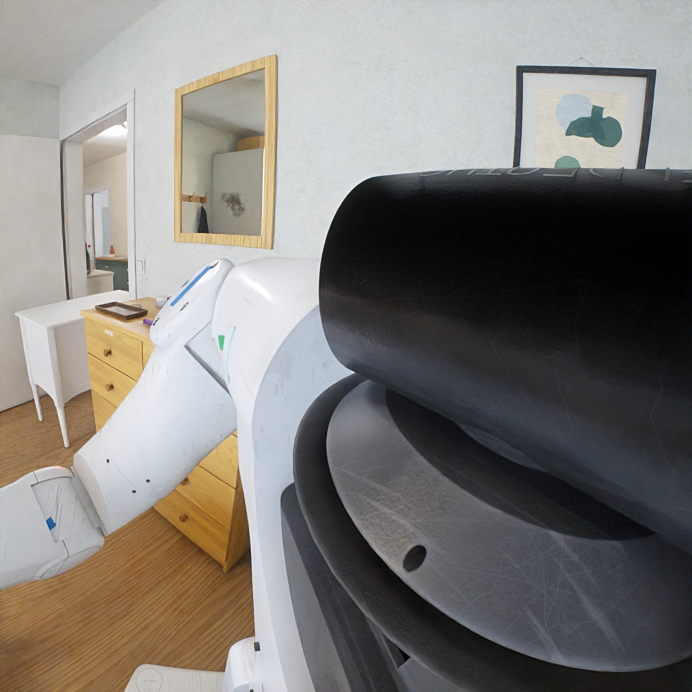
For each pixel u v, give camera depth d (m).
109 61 1.573
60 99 2.088
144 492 0.270
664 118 0.229
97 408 1.666
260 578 0.129
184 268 1.566
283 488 0.127
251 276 0.184
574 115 0.375
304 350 0.107
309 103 0.906
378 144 0.796
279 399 0.113
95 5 1.154
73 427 2.219
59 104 2.114
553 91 0.391
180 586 1.162
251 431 0.117
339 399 0.090
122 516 0.278
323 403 0.088
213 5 1.006
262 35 0.923
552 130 0.427
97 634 0.951
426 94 0.640
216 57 1.092
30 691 0.722
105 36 1.457
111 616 1.024
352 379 0.098
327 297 0.069
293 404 0.114
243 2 0.915
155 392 0.255
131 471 0.264
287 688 0.087
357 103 0.795
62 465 1.839
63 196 2.317
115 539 1.375
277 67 0.935
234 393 0.147
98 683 0.785
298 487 0.062
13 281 2.188
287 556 0.110
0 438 2.036
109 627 0.982
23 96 1.910
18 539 0.239
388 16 0.616
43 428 2.186
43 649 0.867
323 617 0.074
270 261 0.190
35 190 2.110
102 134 3.535
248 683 0.214
